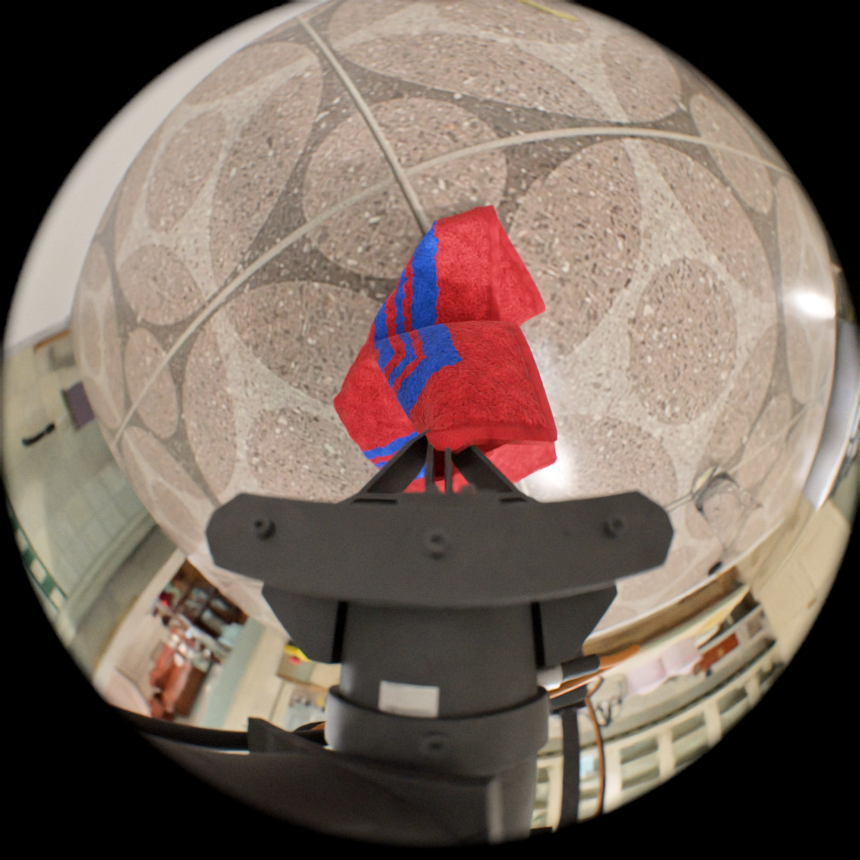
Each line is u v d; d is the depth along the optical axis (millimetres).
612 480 261
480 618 50
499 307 184
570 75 90
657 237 155
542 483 268
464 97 123
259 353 236
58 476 356
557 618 58
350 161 158
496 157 150
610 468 254
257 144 142
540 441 117
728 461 236
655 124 95
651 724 716
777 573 524
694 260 154
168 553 510
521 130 134
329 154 154
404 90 122
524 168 151
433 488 62
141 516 779
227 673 827
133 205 148
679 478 253
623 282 180
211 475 322
